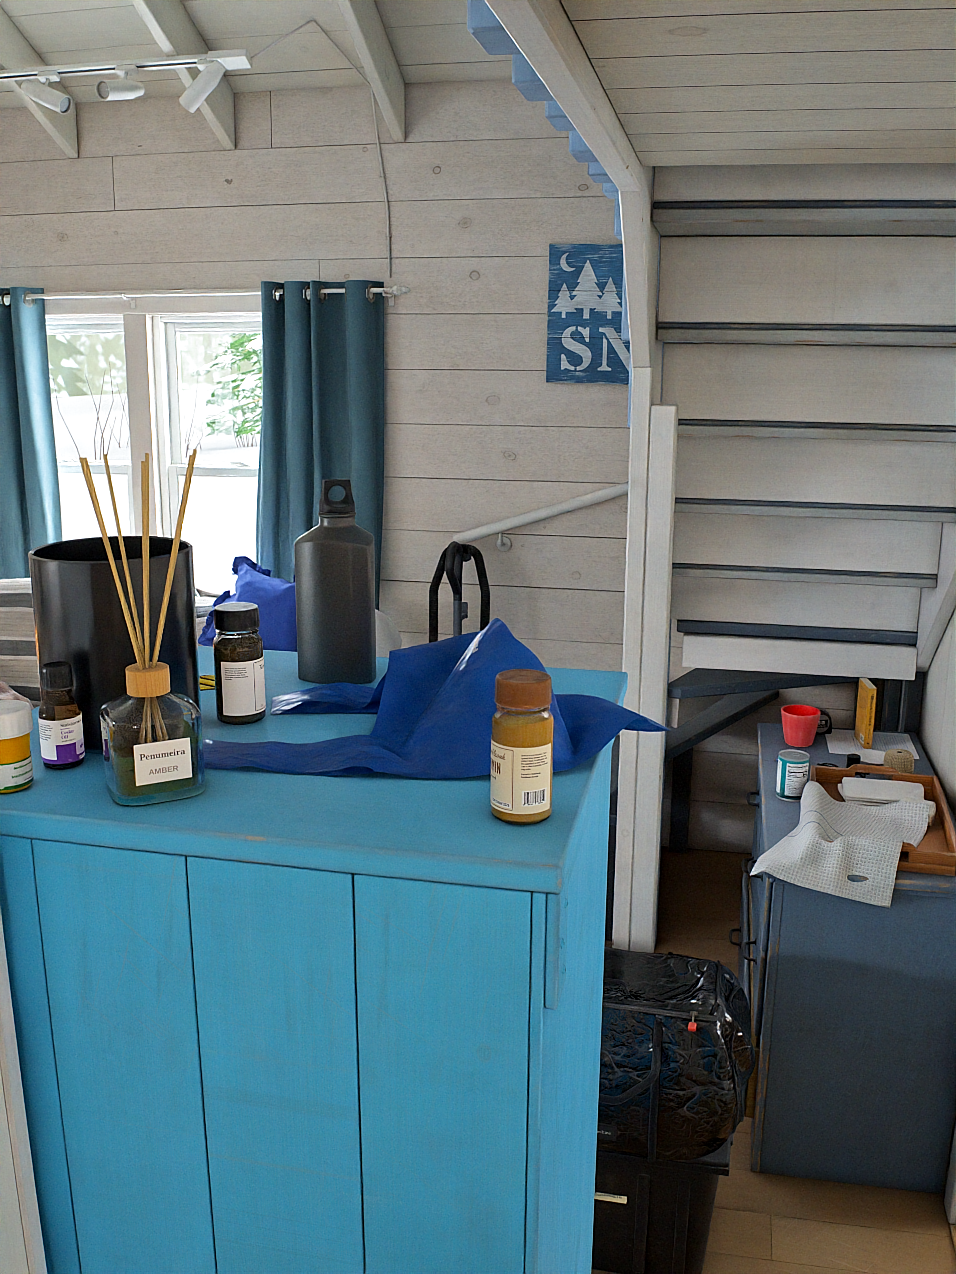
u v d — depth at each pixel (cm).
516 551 429.9
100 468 464.3
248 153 417.0
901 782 283.9
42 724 88.3
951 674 294.1
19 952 83.7
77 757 89.5
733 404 254.2
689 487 283.4
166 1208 86.4
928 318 220.2
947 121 140.8
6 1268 82.3
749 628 334.0
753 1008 276.6
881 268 220.0
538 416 416.9
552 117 136.0
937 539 296.1
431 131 402.4
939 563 297.1
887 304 221.2
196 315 440.7
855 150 163.0
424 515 434.2
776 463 277.8
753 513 281.5
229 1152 83.8
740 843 437.1
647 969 233.7
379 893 76.2
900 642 325.8
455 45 379.2
